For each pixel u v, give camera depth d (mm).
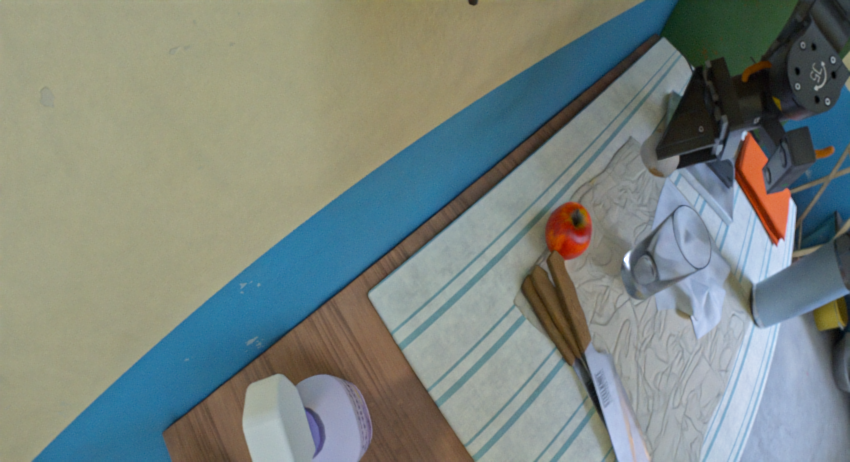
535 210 444
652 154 294
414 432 346
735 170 481
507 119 409
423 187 380
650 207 451
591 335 374
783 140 162
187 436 325
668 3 608
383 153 277
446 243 424
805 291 254
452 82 269
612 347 367
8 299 89
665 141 276
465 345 374
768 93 181
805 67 119
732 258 415
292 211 245
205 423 335
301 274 323
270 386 157
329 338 387
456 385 356
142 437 302
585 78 527
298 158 210
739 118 197
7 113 59
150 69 103
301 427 165
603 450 317
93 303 145
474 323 384
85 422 197
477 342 375
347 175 263
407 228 435
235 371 370
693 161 285
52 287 113
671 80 595
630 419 321
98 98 91
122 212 132
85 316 144
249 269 253
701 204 458
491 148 442
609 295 395
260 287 284
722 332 363
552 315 366
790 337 1102
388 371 374
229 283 245
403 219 405
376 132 250
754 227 442
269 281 288
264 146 182
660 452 306
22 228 84
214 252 209
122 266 150
